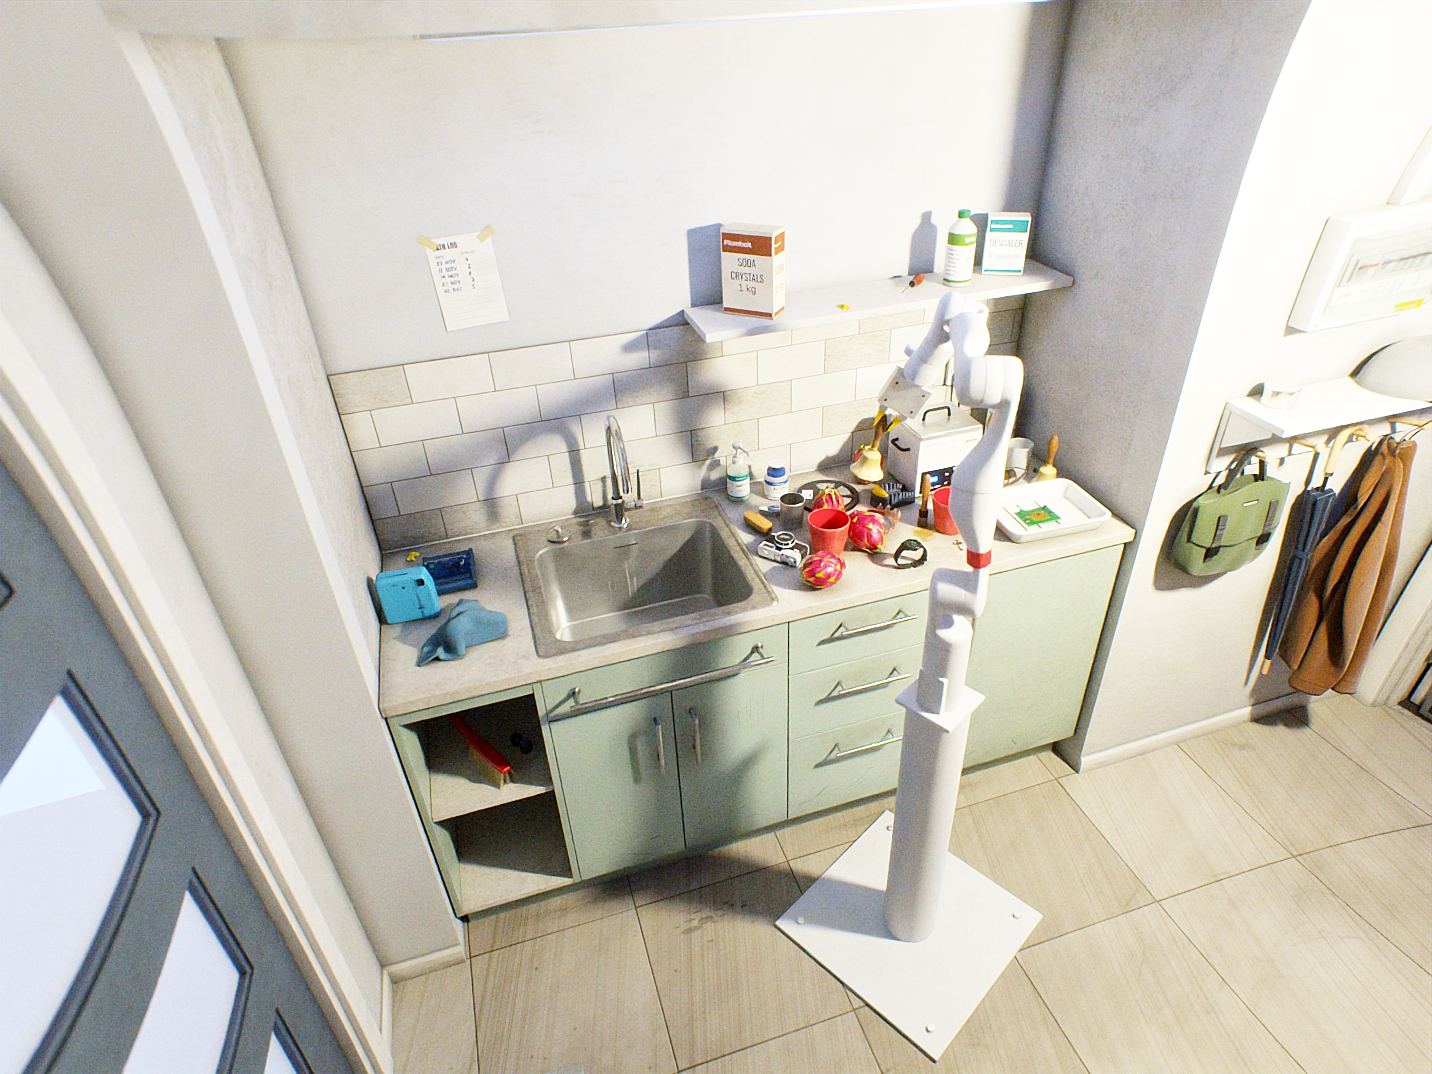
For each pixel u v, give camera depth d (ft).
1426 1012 7.036
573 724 6.636
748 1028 6.898
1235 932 7.430
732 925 7.652
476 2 3.954
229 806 4.681
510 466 7.458
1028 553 7.134
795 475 8.384
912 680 7.596
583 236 6.675
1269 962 7.228
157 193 3.970
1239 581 8.080
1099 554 7.477
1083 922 7.539
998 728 8.355
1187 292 6.346
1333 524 8.059
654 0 4.165
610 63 6.116
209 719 4.508
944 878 7.914
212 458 4.646
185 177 4.011
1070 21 6.945
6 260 3.749
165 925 3.932
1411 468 7.401
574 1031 6.929
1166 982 7.086
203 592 4.965
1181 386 6.578
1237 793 8.622
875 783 8.213
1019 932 7.444
